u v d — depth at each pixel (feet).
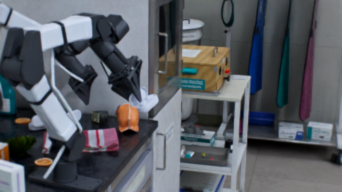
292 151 13.226
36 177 4.984
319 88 13.890
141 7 6.364
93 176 5.103
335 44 13.522
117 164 5.375
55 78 6.867
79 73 6.278
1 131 6.214
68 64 6.216
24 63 4.206
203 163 8.915
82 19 4.688
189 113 13.628
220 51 9.213
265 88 14.227
